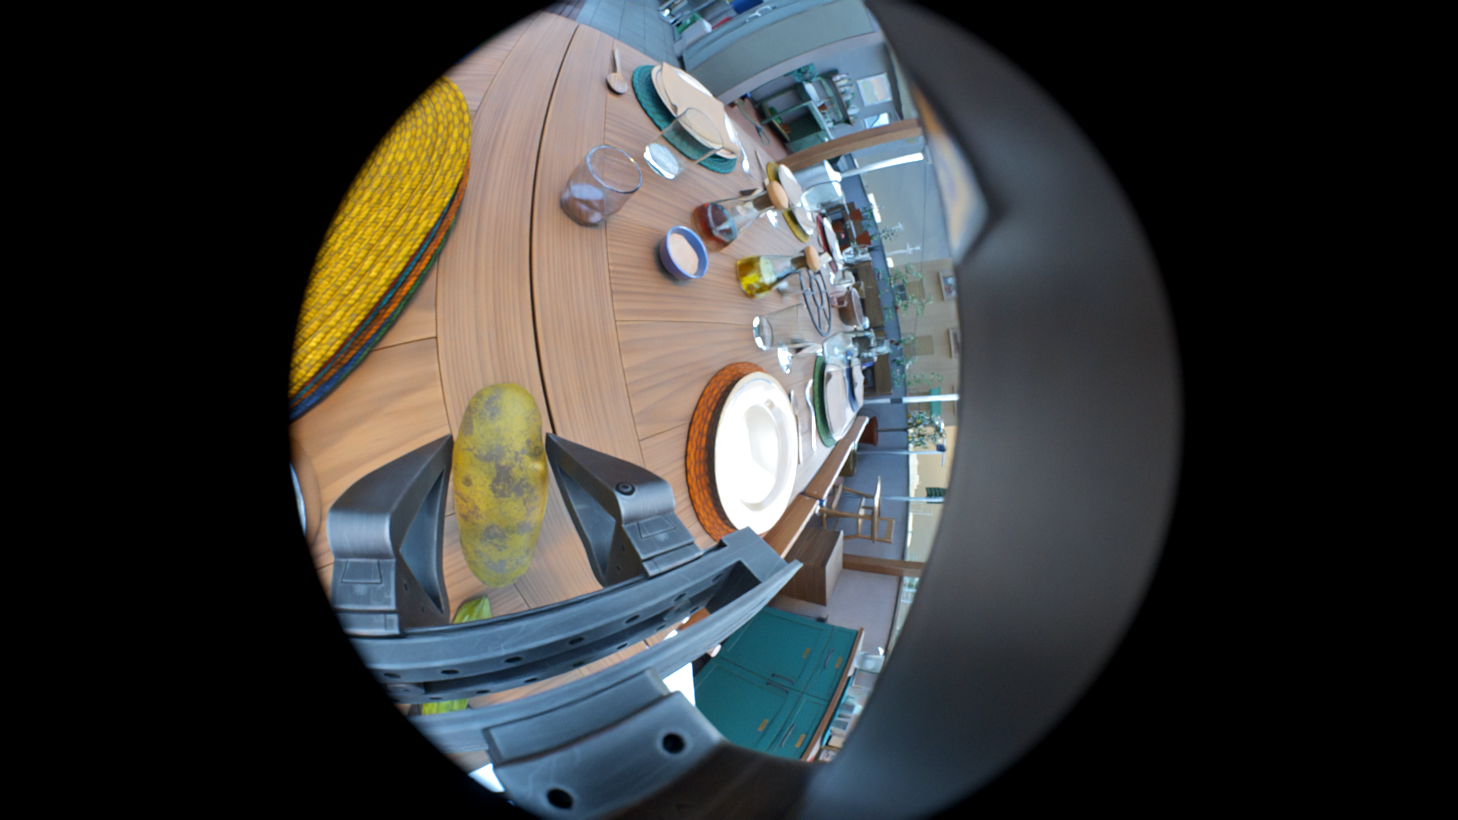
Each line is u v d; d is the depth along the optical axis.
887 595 1.805
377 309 0.061
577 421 0.220
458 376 0.133
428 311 0.107
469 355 0.140
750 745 0.640
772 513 0.456
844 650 1.096
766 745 0.628
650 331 0.293
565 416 0.210
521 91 0.099
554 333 0.201
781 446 0.519
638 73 0.215
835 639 1.190
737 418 0.401
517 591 0.150
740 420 0.409
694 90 0.312
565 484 0.098
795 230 0.727
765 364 0.514
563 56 0.113
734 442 0.393
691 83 0.300
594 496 0.078
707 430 0.355
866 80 1.752
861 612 1.724
